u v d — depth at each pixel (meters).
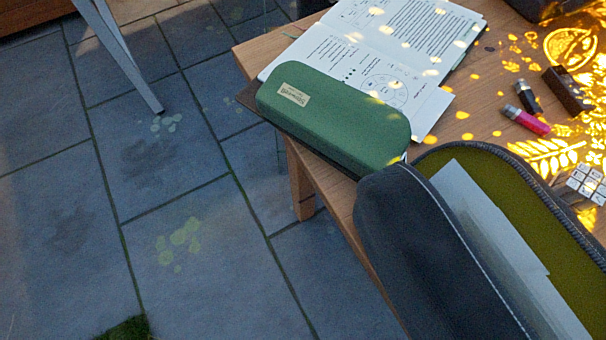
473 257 0.187
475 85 0.425
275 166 1.215
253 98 0.428
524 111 0.403
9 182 1.237
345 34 0.471
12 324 1.001
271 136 1.277
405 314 0.254
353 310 0.976
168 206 1.160
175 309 1.000
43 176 1.242
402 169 0.230
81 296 1.030
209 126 1.319
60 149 1.295
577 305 0.216
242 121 1.318
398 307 0.265
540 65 0.436
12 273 1.074
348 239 0.355
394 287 0.247
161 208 1.158
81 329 0.985
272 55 0.467
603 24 0.466
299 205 0.943
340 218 0.350
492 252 0.209
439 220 0.197
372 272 0.326
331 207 0.359
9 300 1.035
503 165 0.240
